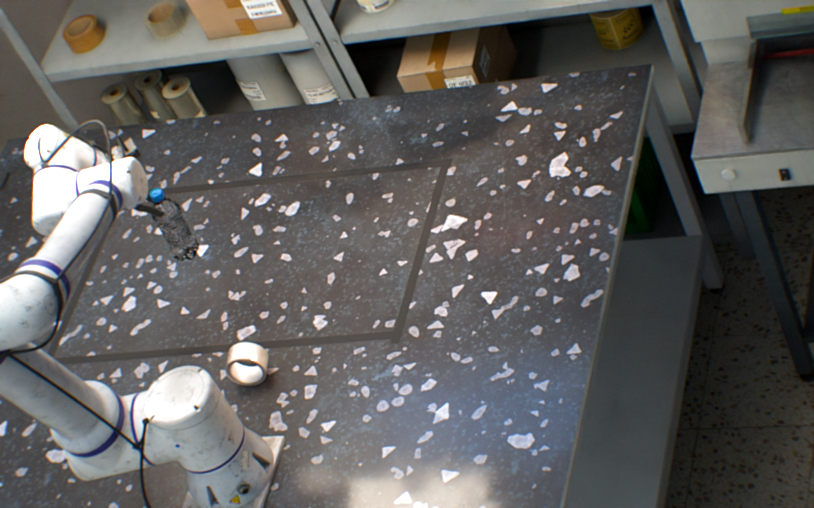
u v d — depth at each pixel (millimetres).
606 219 4266
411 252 4428
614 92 4547
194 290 4621
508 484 3855
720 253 5163
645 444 4514
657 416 4558
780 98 4133
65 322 4718
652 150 5378
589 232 4258
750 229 4390
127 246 4832
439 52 4950
